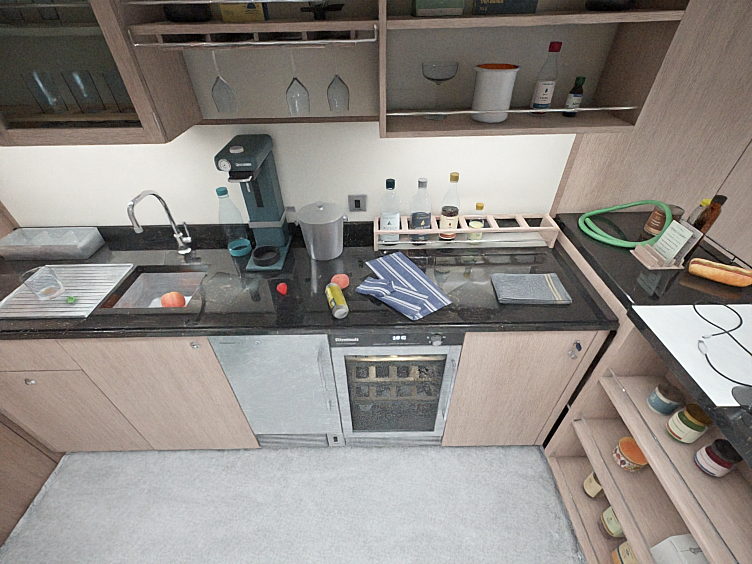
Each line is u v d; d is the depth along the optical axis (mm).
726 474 936
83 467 1659
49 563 1379
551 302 1138
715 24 1058
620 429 1321
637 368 1150
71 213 1441
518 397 1365
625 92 1017
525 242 1426
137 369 1246
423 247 1413
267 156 1197
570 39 1066
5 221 1451
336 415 1444
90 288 1243
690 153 1302
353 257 1370
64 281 1283
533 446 1689
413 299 1165
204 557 1380
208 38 862
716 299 1027
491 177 1346
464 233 1490
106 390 1327
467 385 1314
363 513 1484
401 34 1057
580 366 1241
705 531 839
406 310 1112
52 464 1640
